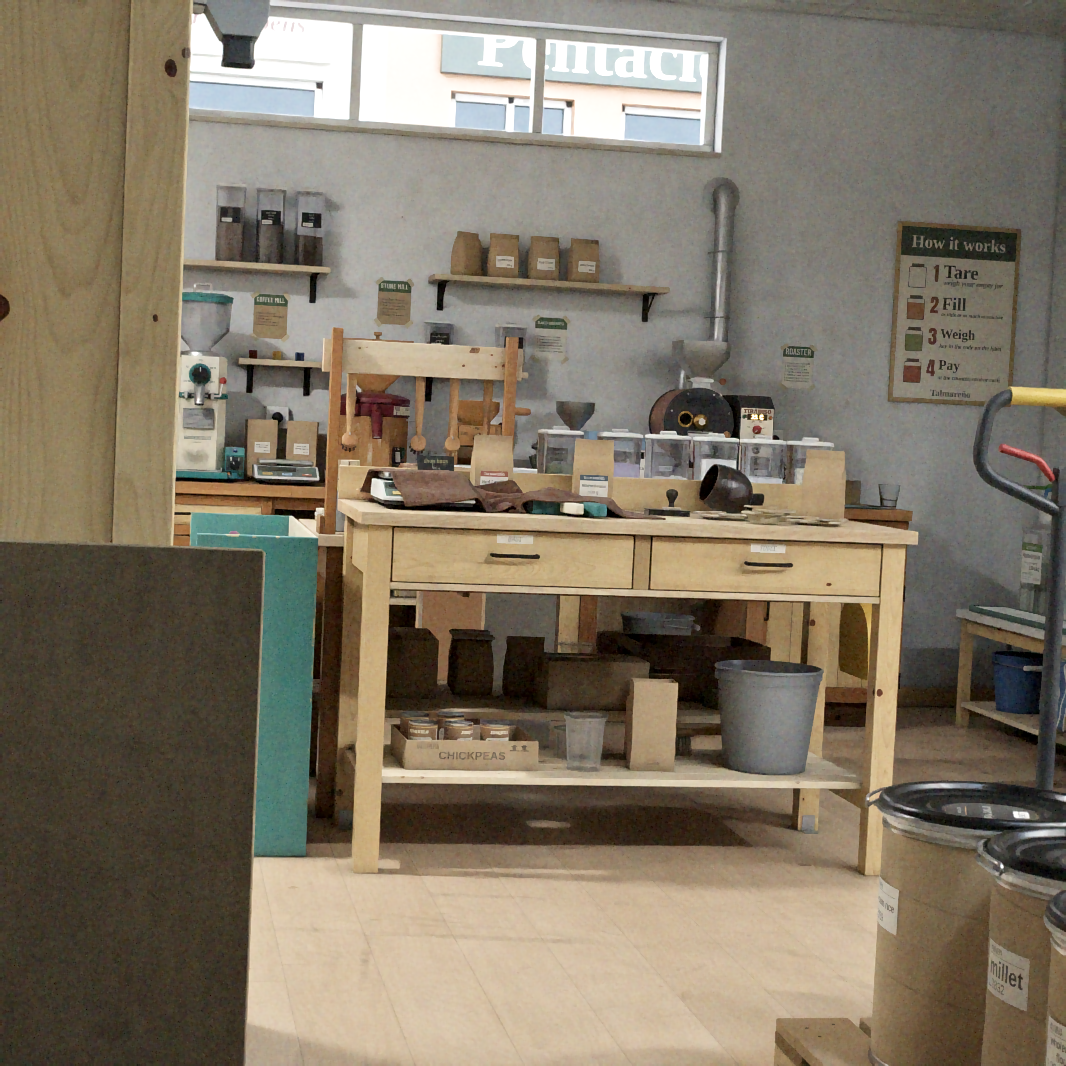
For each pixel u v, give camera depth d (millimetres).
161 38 1500
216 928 495
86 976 490
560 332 8111
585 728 7444
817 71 8234
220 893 495
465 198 8010
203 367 7407
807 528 5051
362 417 7560
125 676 493
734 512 5569
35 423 1515
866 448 8374
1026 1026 2701
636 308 8162
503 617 6672
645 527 4976
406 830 5469
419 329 8010
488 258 7934
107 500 1528
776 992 4056
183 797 495
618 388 8170
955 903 3001
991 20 8165
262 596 499
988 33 8354
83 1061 490
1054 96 8423
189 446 7425
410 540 4905
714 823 5764
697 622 8280
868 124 8287
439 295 8010
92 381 1520
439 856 5165
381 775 4928
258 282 7886
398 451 7624
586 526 4949
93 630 493
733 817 5867
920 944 3038
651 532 4979
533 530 4927
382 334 7985
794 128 8232
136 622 494
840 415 8345
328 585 5546
